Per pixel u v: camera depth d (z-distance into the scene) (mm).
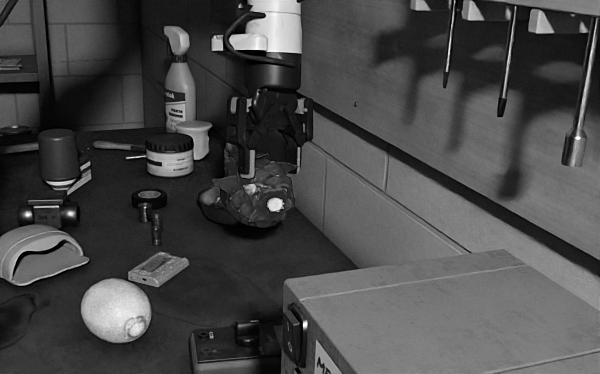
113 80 2844
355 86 978
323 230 1188
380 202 982
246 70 913
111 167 1483
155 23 2489
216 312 920
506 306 439
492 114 695
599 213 574
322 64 1079
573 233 604
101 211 1244
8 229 1155
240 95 1579
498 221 734
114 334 809
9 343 835
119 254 1078
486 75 698
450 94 760
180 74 1659
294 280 463
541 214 640
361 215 1043
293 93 951
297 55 908
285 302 464
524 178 658
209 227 1191
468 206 782
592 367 377
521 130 656
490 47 688
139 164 1509
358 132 1028
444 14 758
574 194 599
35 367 790
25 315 897
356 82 974
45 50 2337
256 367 768
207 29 1804
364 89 953
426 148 817
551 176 623
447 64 654
